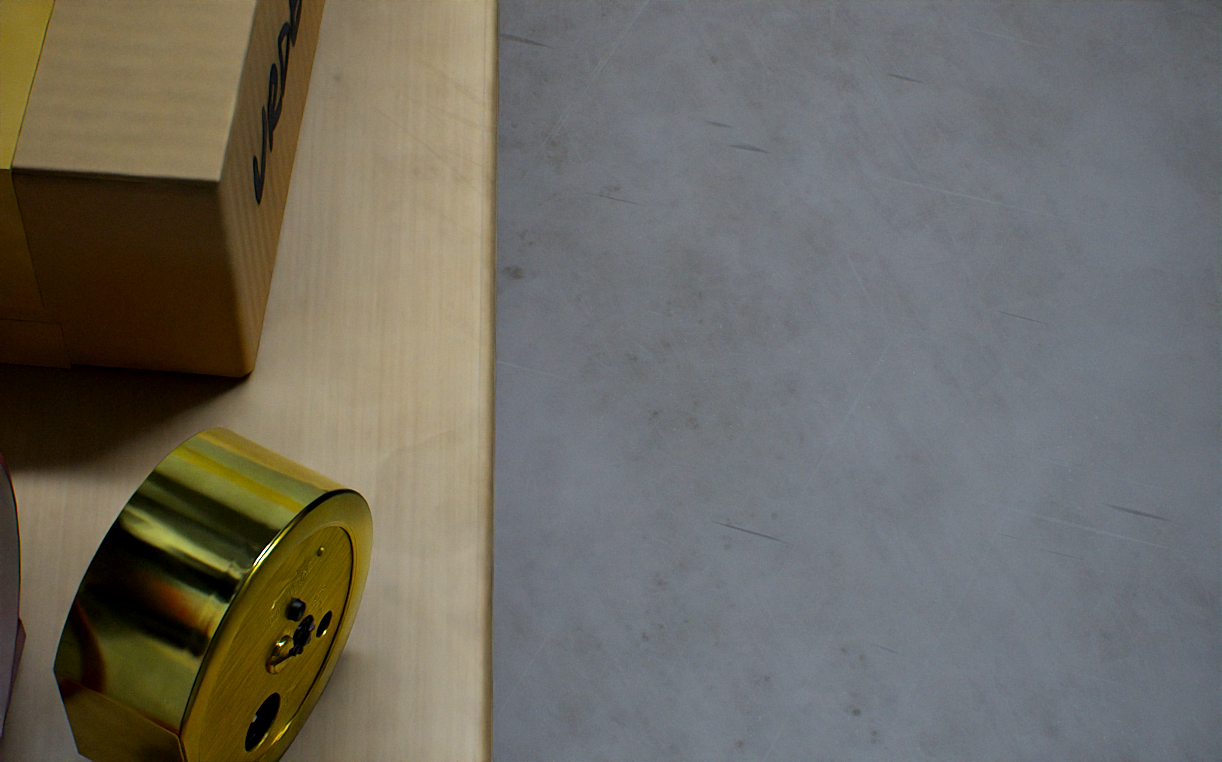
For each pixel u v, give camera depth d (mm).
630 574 1723
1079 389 1795
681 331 1816
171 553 700
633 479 1758
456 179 872
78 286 800
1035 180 1882
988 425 1781
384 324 844
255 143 804
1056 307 1828
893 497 1753
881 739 1665
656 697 1679
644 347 1809
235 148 774
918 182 1880
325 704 777
